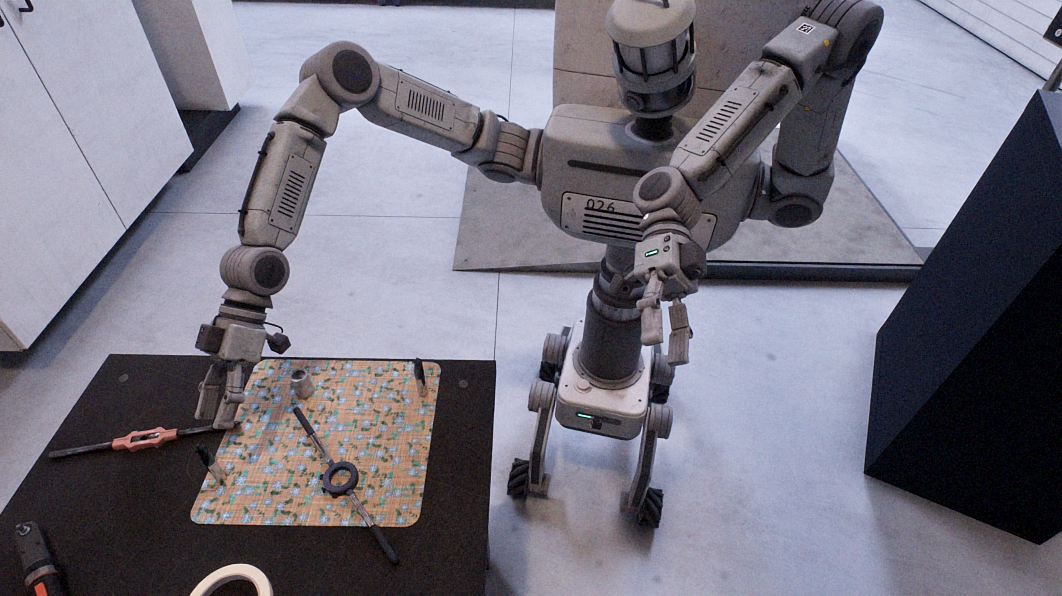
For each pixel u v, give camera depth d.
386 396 0.950
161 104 2.508
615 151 1.008
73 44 1.995
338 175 2.920
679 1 0.809
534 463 1.553
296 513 0.798
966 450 1.537
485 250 2.487
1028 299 1.220
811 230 2.556
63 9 1.944
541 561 1.547
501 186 2.851
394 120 0.953
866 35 0.732
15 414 1.822
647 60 0.855
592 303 1.389
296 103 0.829
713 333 2.192
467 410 0.936
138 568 0.736
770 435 1.864
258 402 0.932
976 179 3.111
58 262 1.955
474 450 0.883
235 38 3.142
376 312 2.216
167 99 2.550
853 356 2.128
